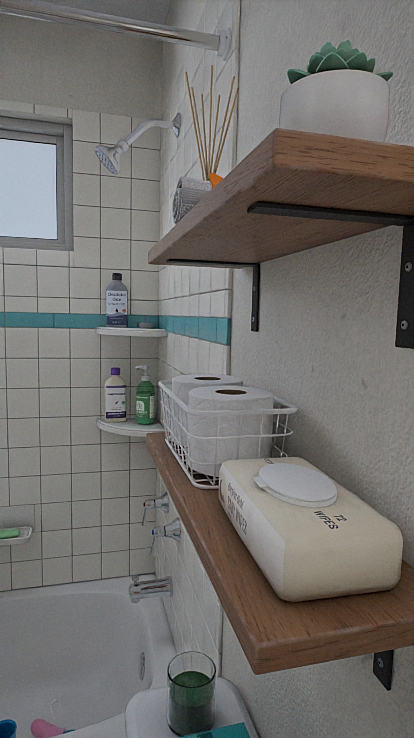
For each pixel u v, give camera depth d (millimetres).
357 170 280
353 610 339
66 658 1721
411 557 407
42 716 1574
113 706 1593
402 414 417
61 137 1684
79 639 1732
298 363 620
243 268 833
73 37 1580
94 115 1616
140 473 1806
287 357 654
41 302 1642
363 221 391
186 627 1286
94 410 1733
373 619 330
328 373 544
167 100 1578
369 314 465
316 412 573
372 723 464
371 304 461
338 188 308
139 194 1686
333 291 532
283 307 666
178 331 1370
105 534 1798
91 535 1784
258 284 753
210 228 460
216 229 465
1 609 1672
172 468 643
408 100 407
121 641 1712
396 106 423
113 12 1561
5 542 1604
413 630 332
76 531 1767
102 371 1724
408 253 401
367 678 472
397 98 421
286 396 658
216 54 892
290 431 646
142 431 1573
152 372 1773
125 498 1802
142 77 1651
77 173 1624
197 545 455
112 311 1649
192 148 1179
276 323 691
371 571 349
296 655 309
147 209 1699
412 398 404
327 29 541
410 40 404
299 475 442
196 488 571
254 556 387
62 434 1713
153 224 1711
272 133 268
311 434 586
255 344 776
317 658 314
